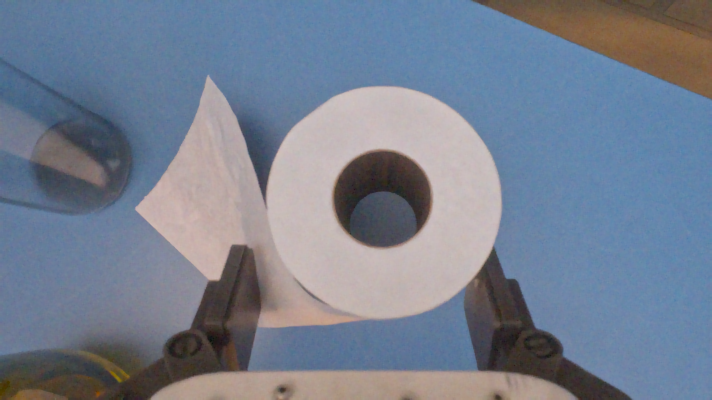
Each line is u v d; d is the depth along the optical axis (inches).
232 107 9.42
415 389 4.50
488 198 6.02
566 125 9.05
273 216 6.12
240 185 8.20
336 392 4.48
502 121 9.12
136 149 9.39
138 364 8.84
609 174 8.89
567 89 9.14
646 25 18.50
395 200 9.01
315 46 9.50
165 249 9.10
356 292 5.95
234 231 8.73
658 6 17.36
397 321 8.72
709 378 8.33
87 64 9.68
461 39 9.38
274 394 4.40
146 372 5.66
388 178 7.83
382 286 5.95
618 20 18.87
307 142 6.23
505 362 5.82
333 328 8.75
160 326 8.91
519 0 20.16
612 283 8.62
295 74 9.44
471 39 9.37
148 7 9.79
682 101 9.00
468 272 5.91
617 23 19.05
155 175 9.30
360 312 5.91
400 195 8.92
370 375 4.63
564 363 5.72
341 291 5.95
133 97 9.54
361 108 6.26
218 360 5.81
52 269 9.15
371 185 8.30
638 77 9.10
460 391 4.48
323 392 4.48
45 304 9.07
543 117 9.09
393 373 4.65
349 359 8.67
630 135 8.96
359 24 9.52
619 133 8.98
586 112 9.06
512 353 5.56
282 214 6.12
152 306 8.97
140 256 9.11
